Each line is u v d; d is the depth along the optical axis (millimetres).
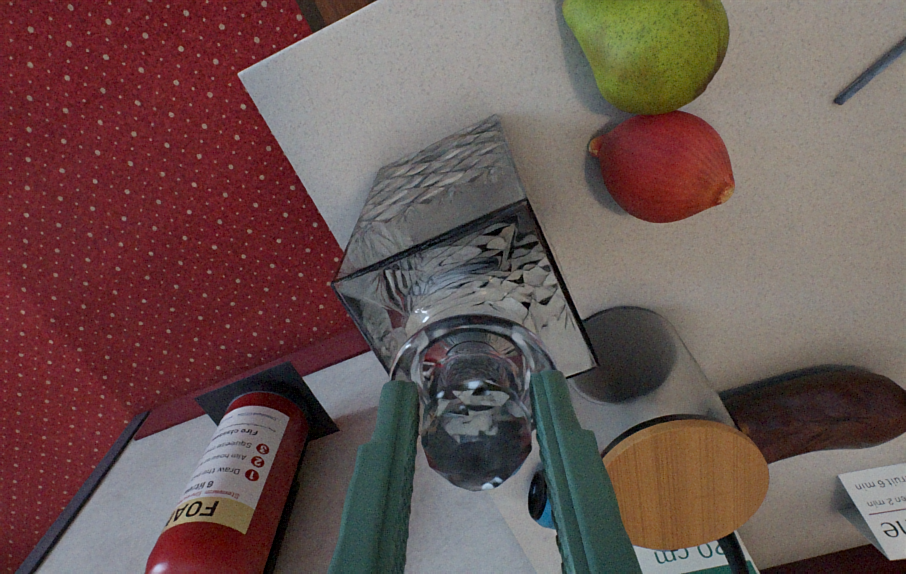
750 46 369
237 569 778
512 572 732
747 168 406
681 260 439
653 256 438
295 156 405
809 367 484
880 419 437
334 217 426
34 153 1317
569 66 376
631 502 353
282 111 391
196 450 1357
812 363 482
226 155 1315
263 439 959
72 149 1312
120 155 1317
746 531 577
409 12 362
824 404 447
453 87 382
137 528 1186
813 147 399
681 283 449
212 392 1103
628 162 347
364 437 1114
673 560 555
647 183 342
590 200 418
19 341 1555
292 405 1062
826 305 457
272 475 920
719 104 386
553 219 425
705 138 335
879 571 559
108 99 1260
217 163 1324
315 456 1130
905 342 472
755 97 384
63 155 1319
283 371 1079
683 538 367
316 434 1150
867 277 445
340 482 1030
